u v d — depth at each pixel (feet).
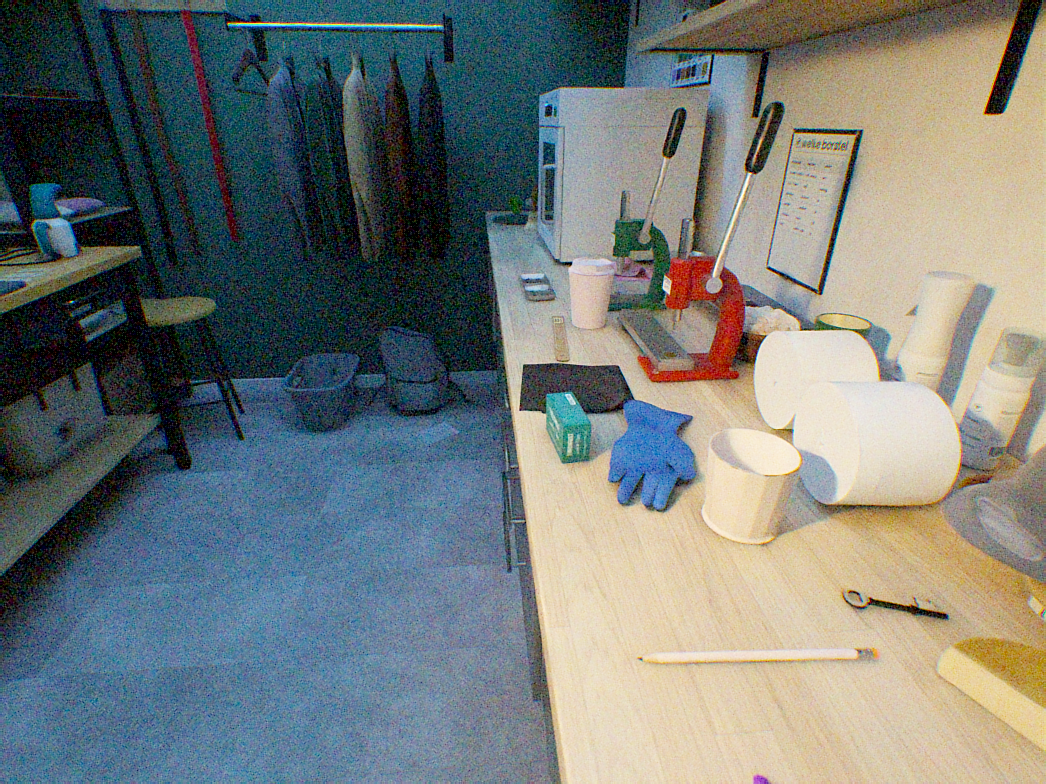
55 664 4.639
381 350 8.392
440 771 3.872
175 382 8.914
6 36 6.961
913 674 1.343
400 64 7.443
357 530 6.158
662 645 1.418
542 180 4.874
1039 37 2.093
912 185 2.725
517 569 5.620
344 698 4.363
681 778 1.131
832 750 1.181
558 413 2.177
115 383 7.498
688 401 2.655
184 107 7.459
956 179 2.475
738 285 2.730
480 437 7.971
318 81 6.084
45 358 7.789
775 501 1.669
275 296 8.692
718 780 1.127
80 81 7.234
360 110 6.138
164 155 7.537
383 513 6.425
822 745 1.190
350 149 6.211
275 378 9.282
